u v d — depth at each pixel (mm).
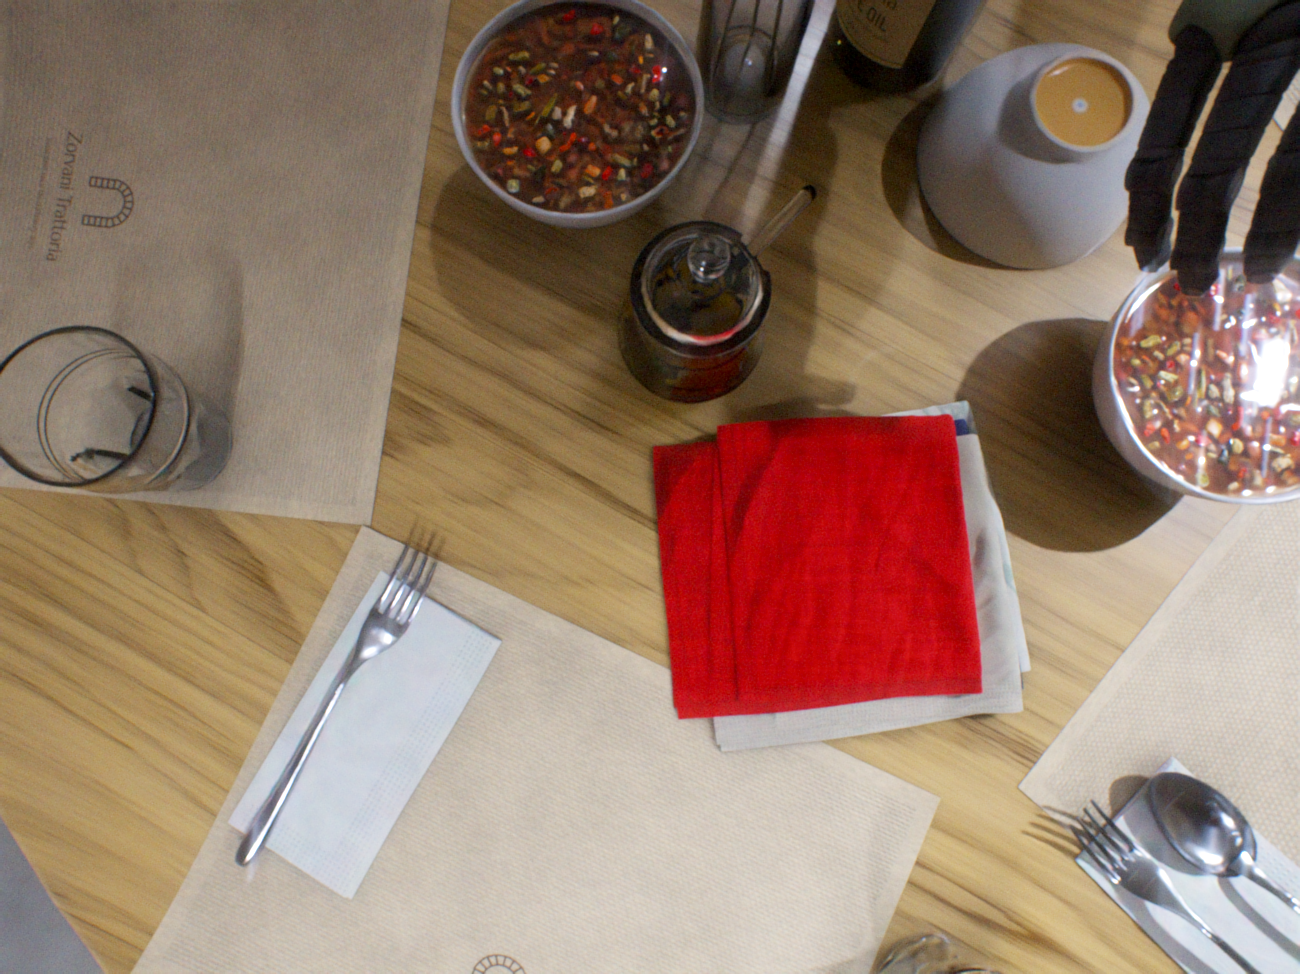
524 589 462
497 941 435
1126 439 413
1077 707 454
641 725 451
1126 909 438
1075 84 438
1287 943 436
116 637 457
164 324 482
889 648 441
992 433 475
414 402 476
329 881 436
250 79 504
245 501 467
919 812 445
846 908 438
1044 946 437
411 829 443
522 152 436
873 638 442
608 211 423
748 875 441
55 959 1134
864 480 453
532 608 460
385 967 433
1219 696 455
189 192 493
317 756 445
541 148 435
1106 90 438
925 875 441
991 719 453
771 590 446
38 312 483
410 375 479
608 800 446
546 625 459
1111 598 463
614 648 457
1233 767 450
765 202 495
